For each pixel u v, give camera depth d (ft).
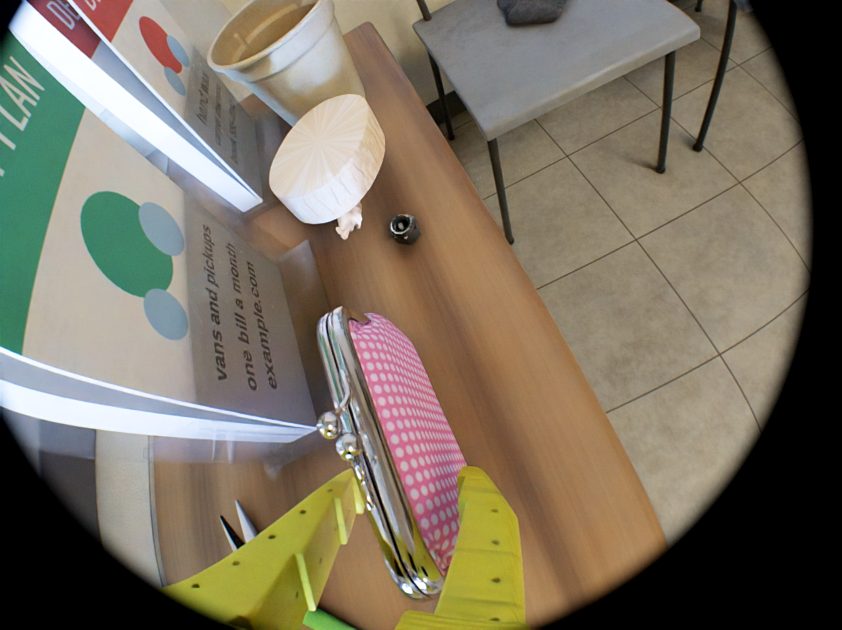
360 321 0.415
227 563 0.211
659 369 2.322
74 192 0.327
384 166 0.785
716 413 2.047
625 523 0.367
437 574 0.240
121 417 0.314
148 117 0.634
